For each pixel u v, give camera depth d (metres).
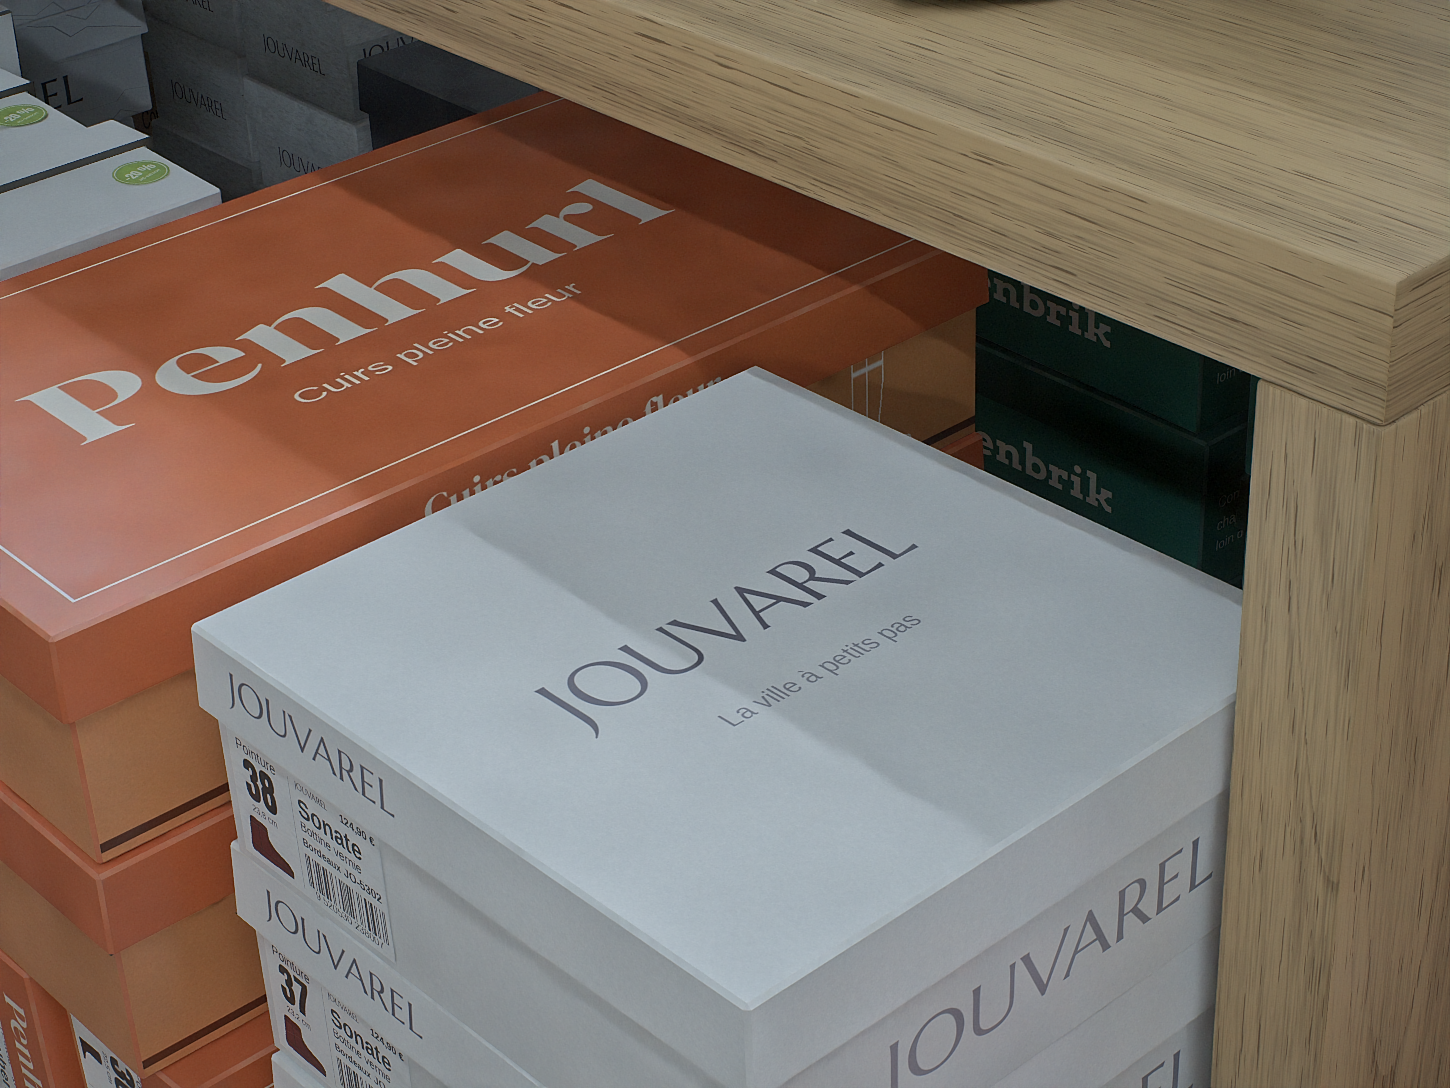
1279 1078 1.102
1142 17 1.124
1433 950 1.110
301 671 1.097
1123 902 1.059
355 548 1.236
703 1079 0.957
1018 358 1.825
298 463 1.266
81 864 1.215
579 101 1.213
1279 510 0.983
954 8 1.142
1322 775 1.017
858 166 1.086
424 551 1.174
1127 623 1.103
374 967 1.132
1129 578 1.132
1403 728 1.021
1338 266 0.918
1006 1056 1.041
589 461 1.236
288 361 1.357
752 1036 0.916
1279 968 1.077
